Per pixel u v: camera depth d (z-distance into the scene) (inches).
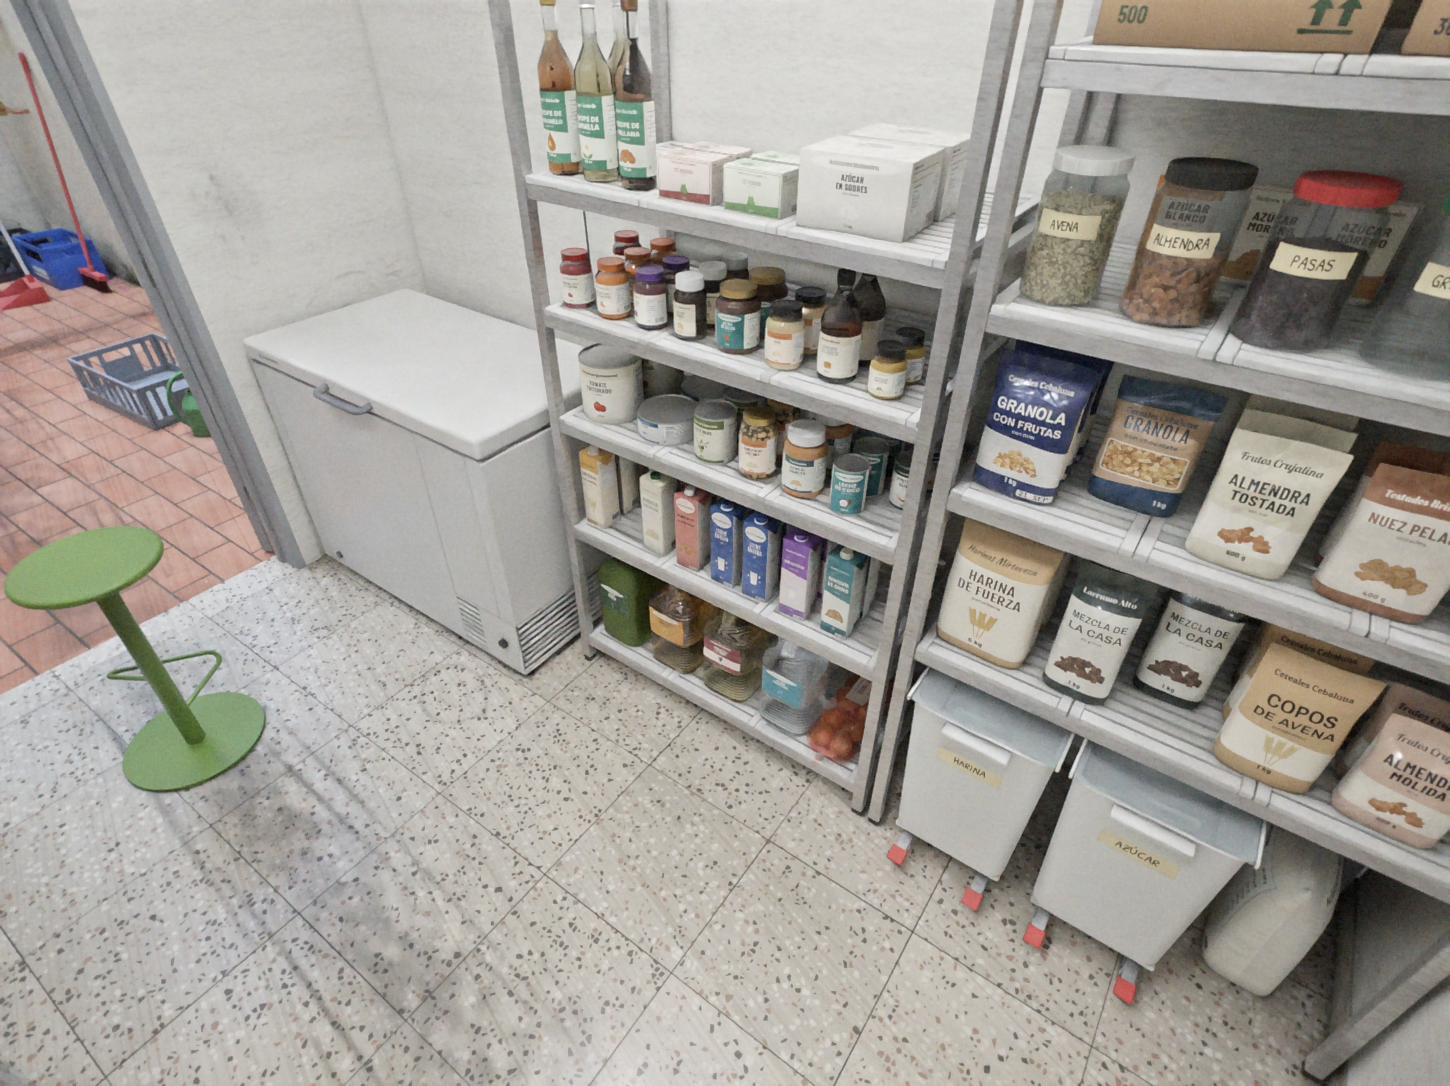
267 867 76.74
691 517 75.82
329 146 96.27
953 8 58.28
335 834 79.56
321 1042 64.68
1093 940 71.73
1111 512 53.47
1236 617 54.68
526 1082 62.43
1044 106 57.93
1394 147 48.62
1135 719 59.04
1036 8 39.07
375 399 82.77
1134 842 59.26
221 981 68.46
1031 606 58.56
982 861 71.40
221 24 83.53
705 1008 66.75
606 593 91.41
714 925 72.35
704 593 78.36
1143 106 54.59
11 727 90.33
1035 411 50.88
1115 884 62.85
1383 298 48.27
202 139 85.61
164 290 90.25
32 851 78.18
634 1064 63.44
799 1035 65.20
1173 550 50.11
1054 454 51.44
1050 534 52.80
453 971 69.05
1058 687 60.44
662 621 87.36
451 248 105.70
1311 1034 65.99
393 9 90.63
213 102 85.27
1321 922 61.50
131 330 181.93
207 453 138.87
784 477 66.36
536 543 88.19
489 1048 64.31
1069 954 70.70
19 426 145.60
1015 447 52.69
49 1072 63.21
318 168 96.12
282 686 95.36
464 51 87.52
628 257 69.07
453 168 97.79
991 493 55.31
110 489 129.36
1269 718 51.77
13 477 131.90
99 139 81.18
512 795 83.25
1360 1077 59.19
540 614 93.58
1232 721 54.07
